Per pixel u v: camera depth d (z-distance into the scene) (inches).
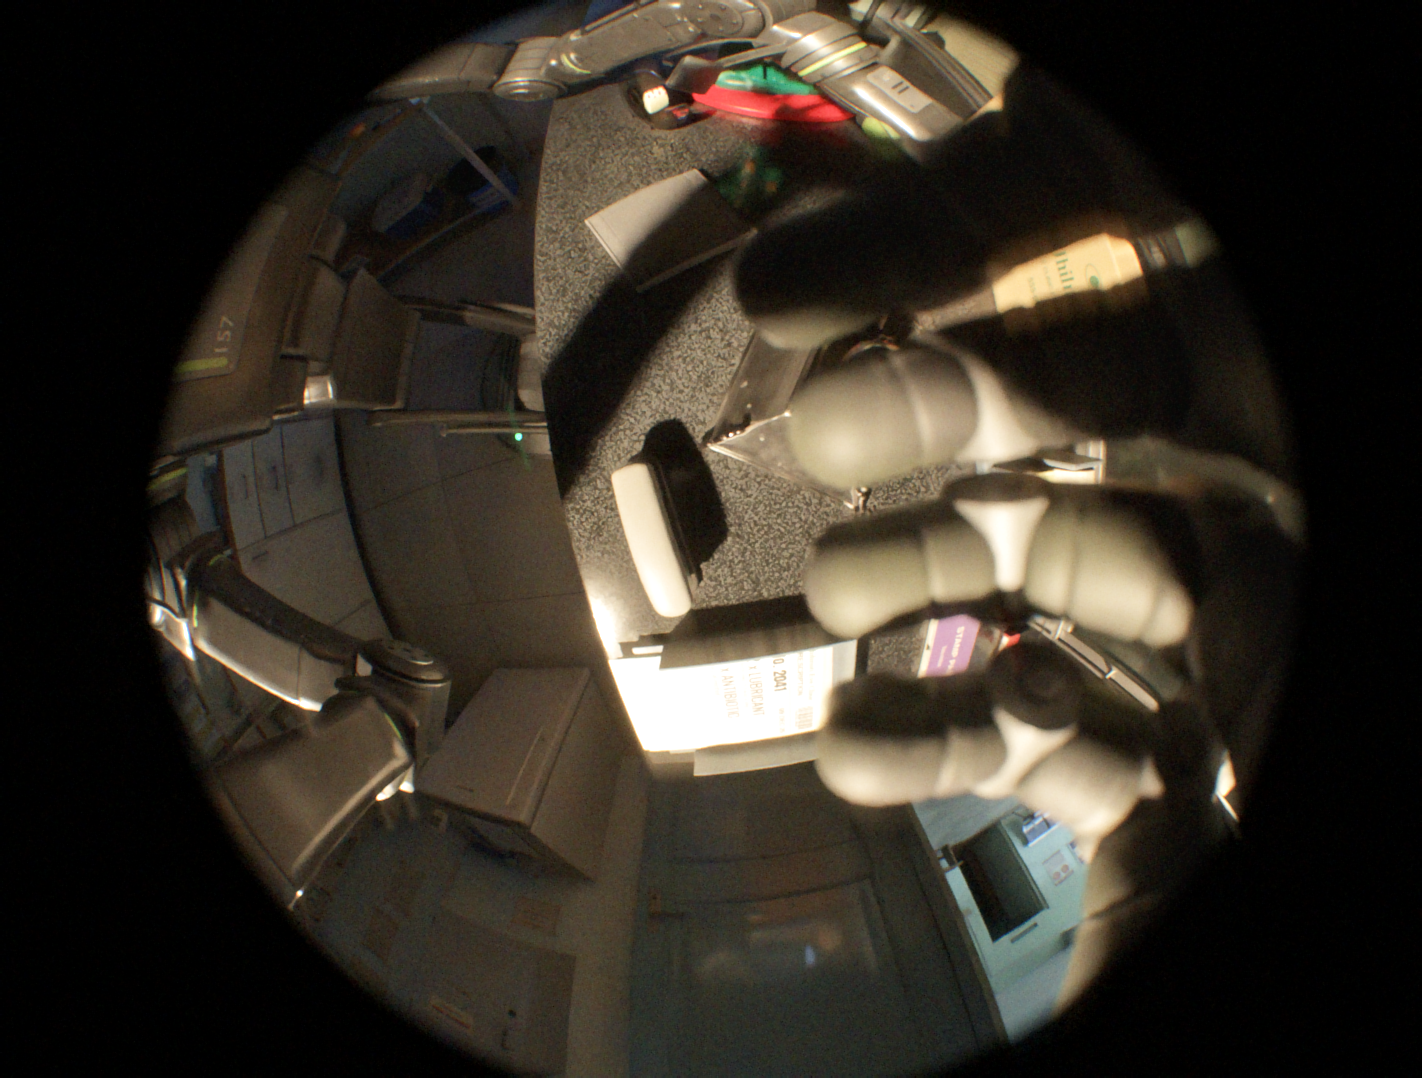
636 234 7.37
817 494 10.92
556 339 8.81
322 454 31.93
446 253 30.24
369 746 3.19
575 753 41.74
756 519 11.09
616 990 13.20
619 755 57.40
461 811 24.58
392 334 12.61
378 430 39.51
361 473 41.47
